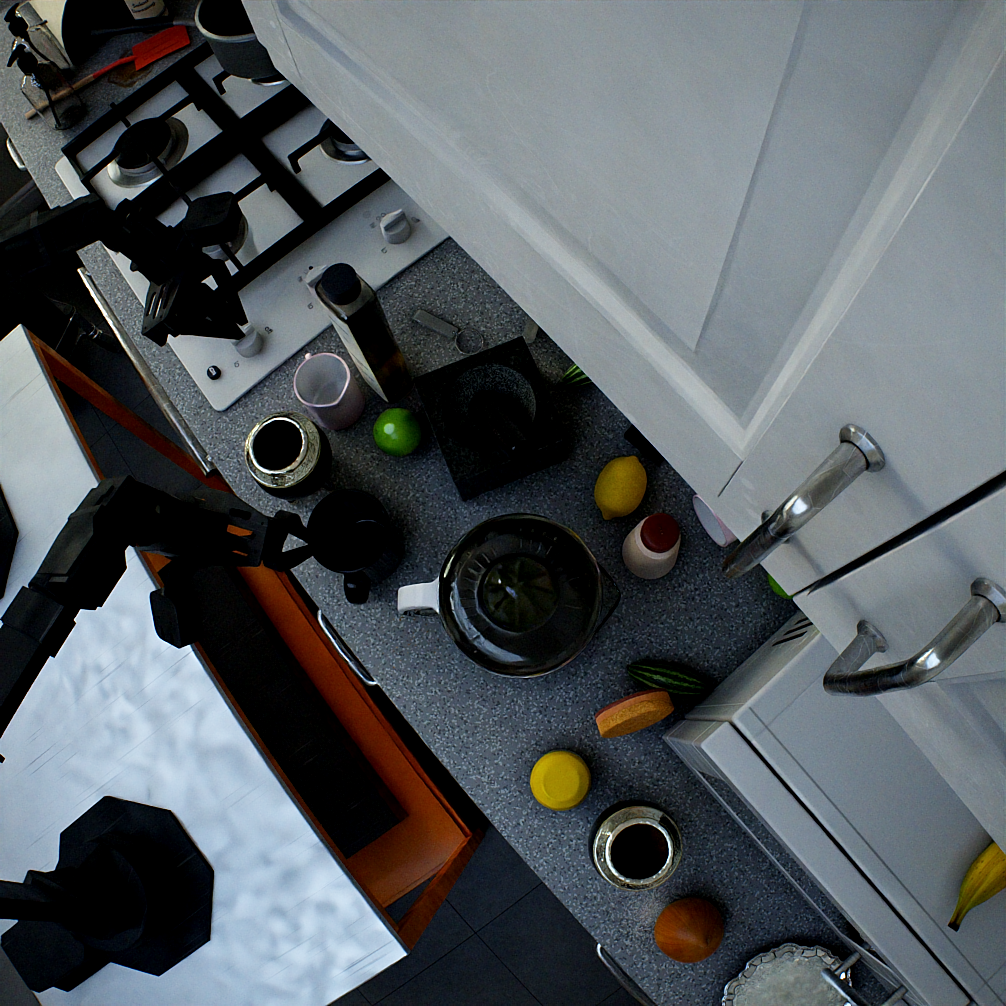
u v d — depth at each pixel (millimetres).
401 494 949
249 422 983
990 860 536
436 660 899
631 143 274
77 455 948
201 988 777
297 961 784
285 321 1009
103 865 740
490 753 870
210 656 1572
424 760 1743
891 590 339
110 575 570
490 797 858
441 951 1630
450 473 871
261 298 1020
